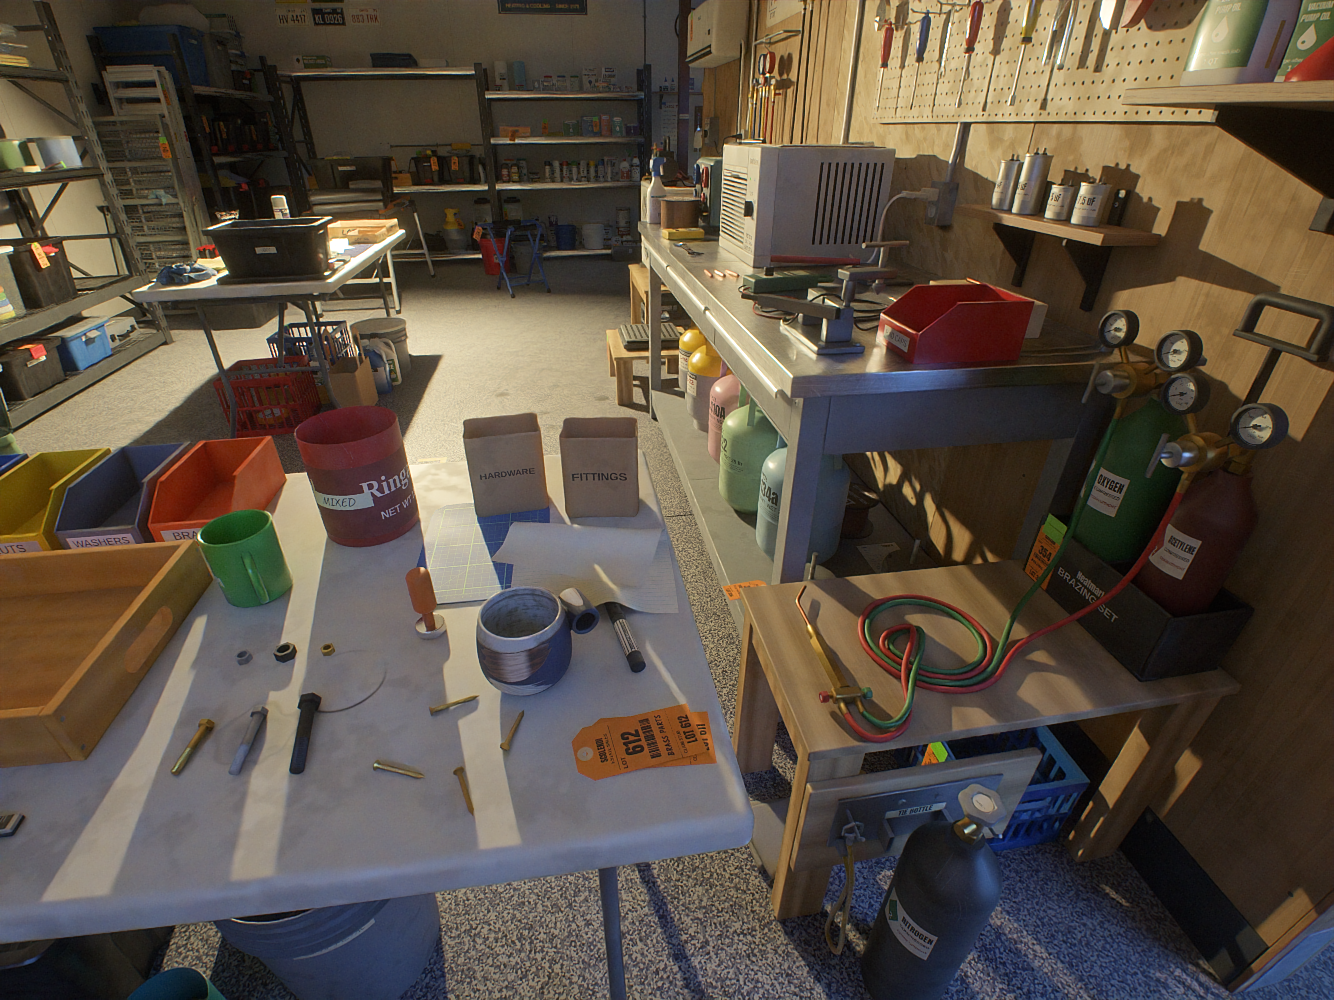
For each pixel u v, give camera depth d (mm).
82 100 3504
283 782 550
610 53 6453
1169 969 1043
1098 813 1145
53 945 793
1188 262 1008
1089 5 1113
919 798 937
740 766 1375
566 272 6258
